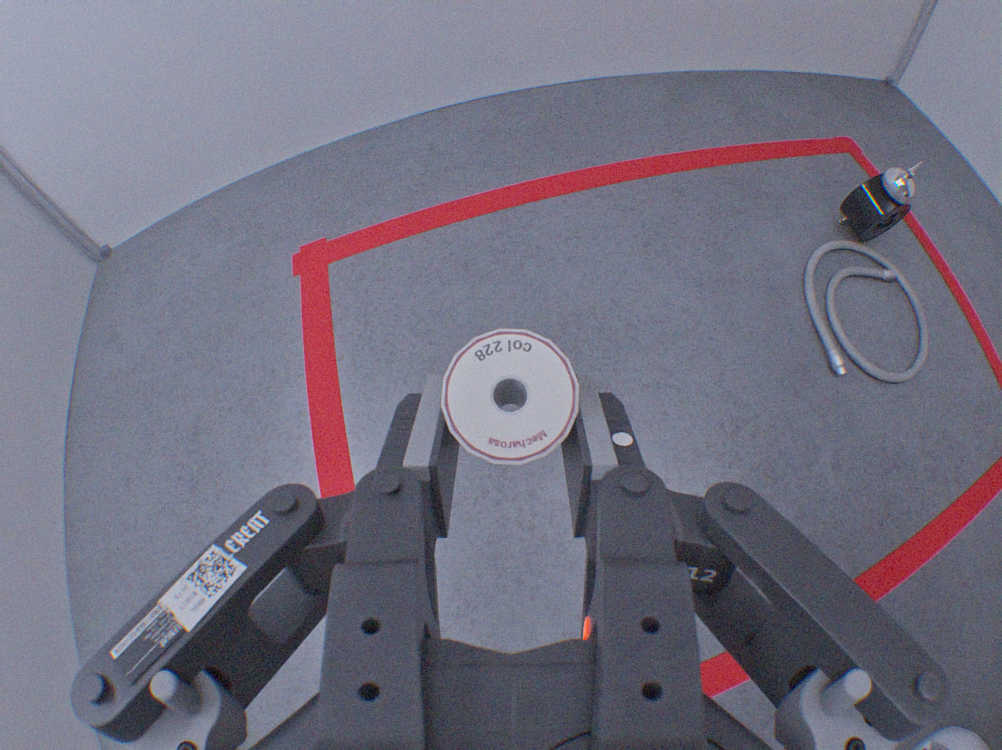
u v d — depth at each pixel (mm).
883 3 493
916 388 411
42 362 441
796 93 651
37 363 429
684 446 415
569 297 488
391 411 450
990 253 486
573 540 389
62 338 494
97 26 289
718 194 540
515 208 545
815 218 519
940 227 510
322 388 465
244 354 491
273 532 66
